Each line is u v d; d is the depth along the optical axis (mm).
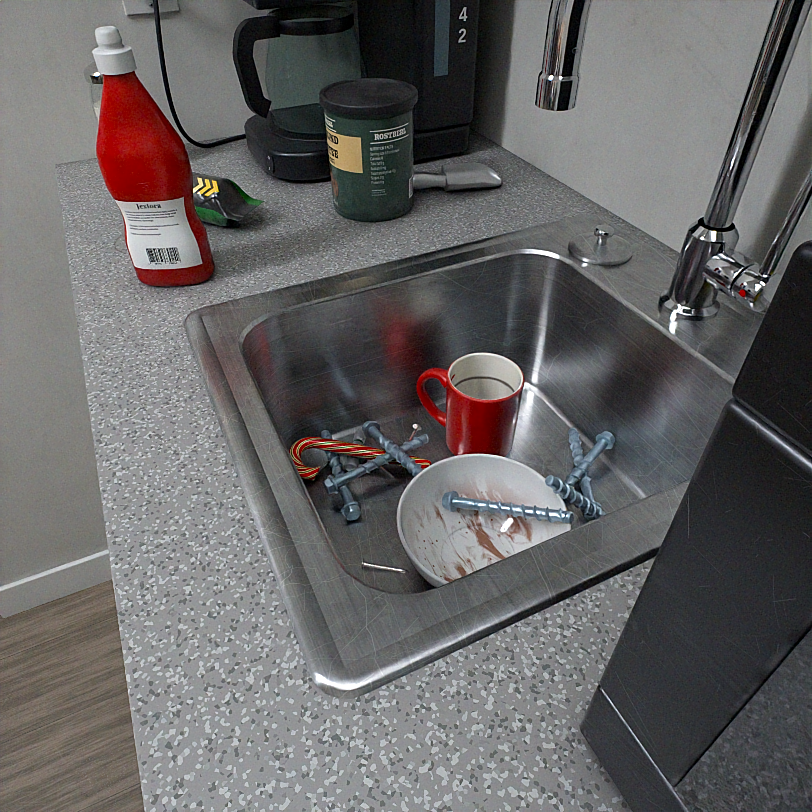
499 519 597
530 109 830
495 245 681
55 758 1140
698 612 189
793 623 157
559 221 719
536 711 317
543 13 754
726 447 160
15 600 1332
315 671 330
